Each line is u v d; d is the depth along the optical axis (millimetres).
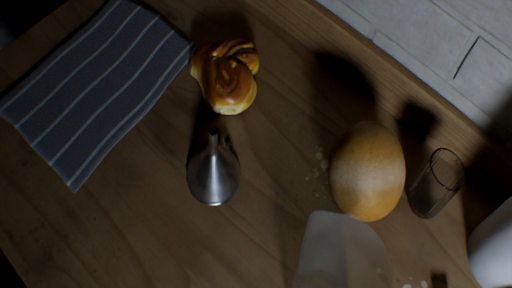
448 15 579
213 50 694
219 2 829
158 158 630
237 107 671
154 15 777
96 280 523
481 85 603
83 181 587
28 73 673
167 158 633
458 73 621
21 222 543
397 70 679
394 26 656
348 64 749
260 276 563
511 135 617
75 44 714
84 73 686
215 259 566
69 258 531
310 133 697
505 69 561
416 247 619
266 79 743
